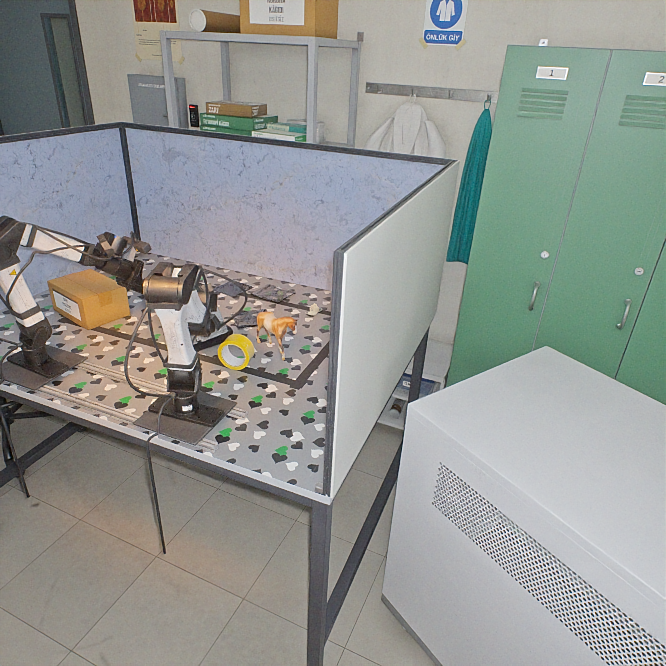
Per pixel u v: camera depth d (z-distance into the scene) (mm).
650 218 1641
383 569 2003
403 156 1840
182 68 2686
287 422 1419
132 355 1686
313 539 1290
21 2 3057
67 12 2954
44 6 3002
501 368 1572
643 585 941
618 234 1698
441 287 2600
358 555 1796
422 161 1823
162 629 1758
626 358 1854
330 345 1001
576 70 1559
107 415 1401
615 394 1476
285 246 2210
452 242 2418
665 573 958
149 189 2355
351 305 993
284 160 2042
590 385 1511
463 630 1434
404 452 1458
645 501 1116
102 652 1683
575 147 1644
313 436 1373
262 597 1877
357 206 2008
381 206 1971
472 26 2073
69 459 2448
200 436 1312
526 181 1746
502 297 1950
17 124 3489
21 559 1968
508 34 2034
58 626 1750
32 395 1478
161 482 2347
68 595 1849
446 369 2482
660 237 1651
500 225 1842
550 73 1588
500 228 1846
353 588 1926
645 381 1860
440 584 1471
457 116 2236
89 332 1805
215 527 2141
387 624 1810
